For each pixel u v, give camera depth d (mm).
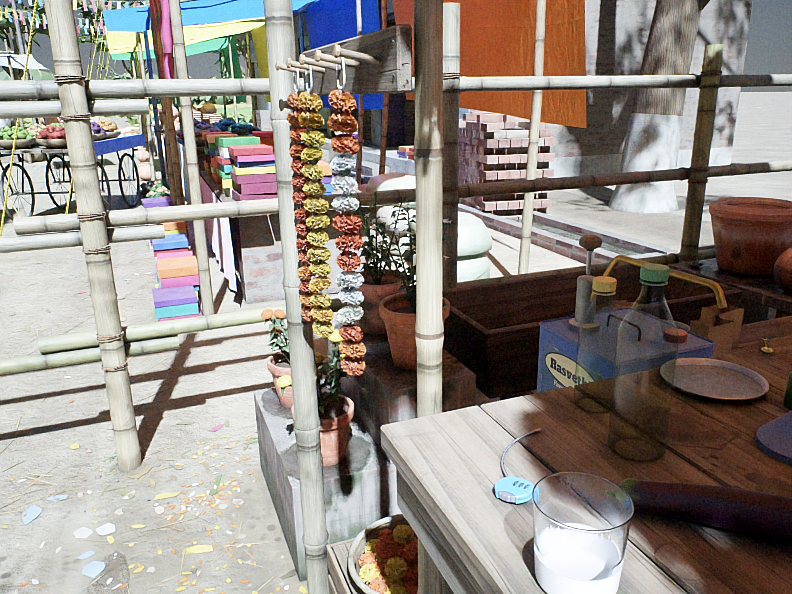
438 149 830
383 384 1698
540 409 917
